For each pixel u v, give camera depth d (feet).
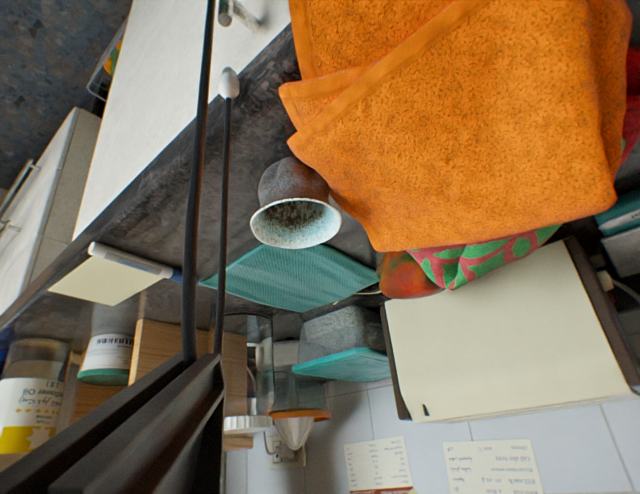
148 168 1.198
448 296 1.790
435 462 2.285
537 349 1.481
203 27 1.475
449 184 0.849
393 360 1.890
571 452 1.870
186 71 1.449
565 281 1.485
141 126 1.632
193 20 1.596
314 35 0.735
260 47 1.070
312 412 2.388
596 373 1.359
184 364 0.364
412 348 1.834
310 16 0.715
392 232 1.058
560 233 1.571
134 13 2.612
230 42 1.235
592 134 0.666
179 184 1.138
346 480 2.640
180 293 1.830
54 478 0.182
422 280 1.343
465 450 2.192
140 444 0.222
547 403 1.464
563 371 1.417
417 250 1.158
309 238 1.112
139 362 1.972
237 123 0.952
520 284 1.593
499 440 2.093
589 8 0.628
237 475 3.353
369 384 2.748
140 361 1.978
